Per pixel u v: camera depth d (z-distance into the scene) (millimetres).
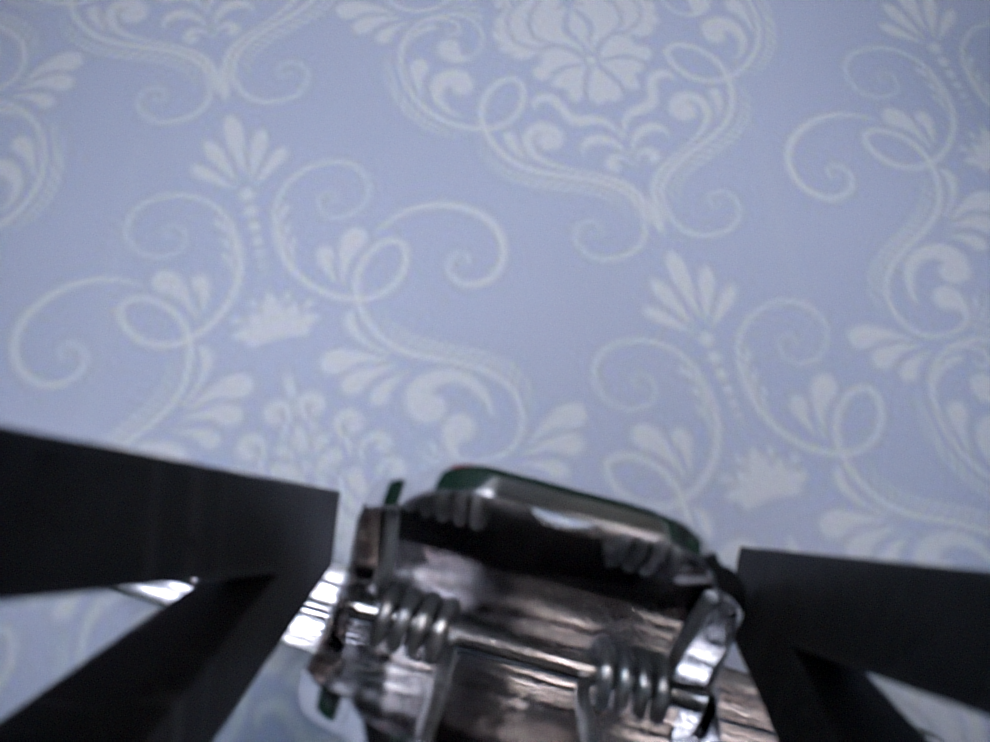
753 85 194
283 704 140
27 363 160
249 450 156
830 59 198
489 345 166
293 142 181
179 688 71
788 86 194
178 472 63
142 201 174
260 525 81
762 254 178
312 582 99
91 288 166
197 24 191
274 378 161
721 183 184
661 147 186
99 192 174
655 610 111
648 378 166
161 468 61
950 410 167
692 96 192
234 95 185
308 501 93
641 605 111
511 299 170
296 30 192
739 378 167
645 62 195
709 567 86
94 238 170
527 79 191
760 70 196
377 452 157
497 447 159
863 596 72
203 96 184
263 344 164
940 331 173
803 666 83
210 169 178
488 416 161
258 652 85
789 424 164
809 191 184
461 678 129
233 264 170
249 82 186
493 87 190
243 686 83
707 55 196
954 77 198
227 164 178
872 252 179
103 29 189
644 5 201
